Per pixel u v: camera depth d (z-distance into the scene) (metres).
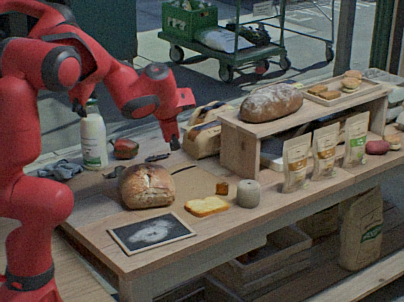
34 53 1.554
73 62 1.558
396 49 4.133
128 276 1.850
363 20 7.382
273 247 3.054
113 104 5.130
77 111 2.161
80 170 2.335
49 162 4.241
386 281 2.860
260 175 2.352
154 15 7.495
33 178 1.651
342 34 5.484
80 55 1.656
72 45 1.634
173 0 5.929
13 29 5.224
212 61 6.071
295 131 2.690
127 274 1.845
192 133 2.454
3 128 1.546
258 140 2.228
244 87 5.485
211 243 2.014
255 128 2.240
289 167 2.196
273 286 2.811
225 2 8.052
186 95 2.037
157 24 7.157
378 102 2.626
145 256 1.909
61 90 1.564
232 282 2.756
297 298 2.741
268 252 3.018
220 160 2.409
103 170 2.375
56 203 1.607
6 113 1.533
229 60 5.347
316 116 2.357
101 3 5.423
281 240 3.019
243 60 5.362
